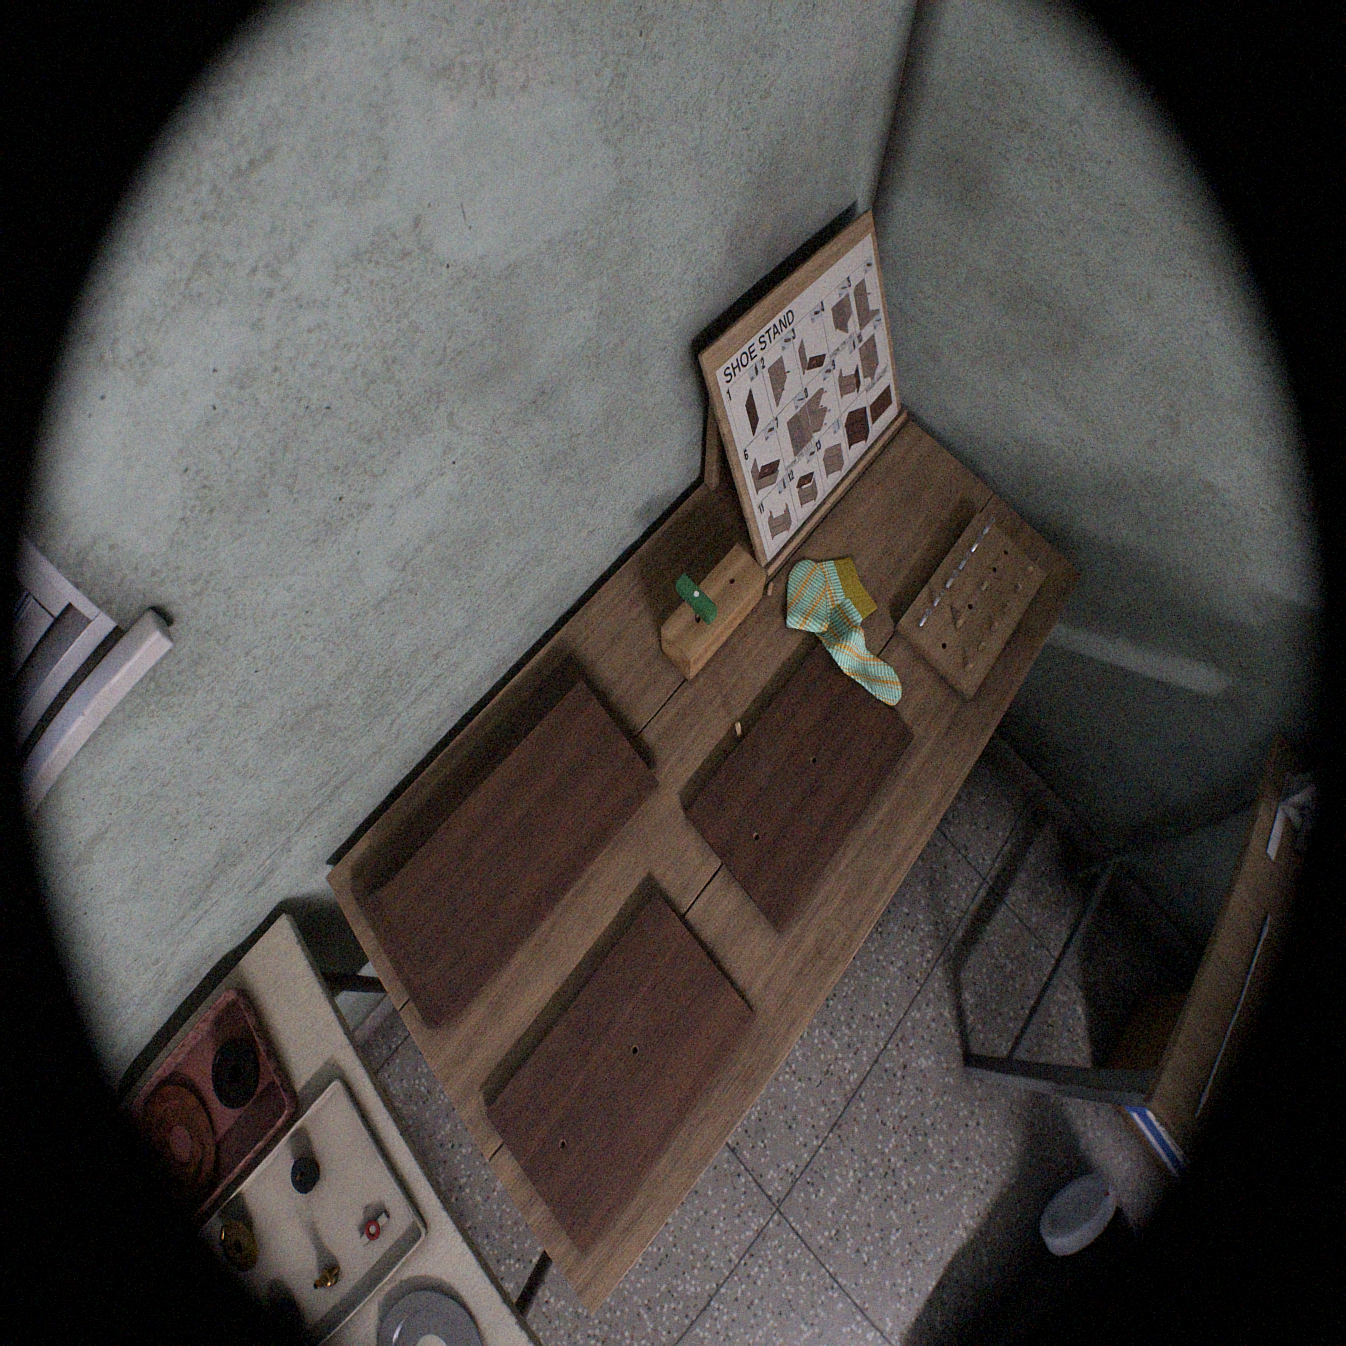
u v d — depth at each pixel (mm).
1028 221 881
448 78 430
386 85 399
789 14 651
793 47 690
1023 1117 1367
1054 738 1470
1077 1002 1460
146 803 569
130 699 497
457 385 616
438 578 758
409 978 818
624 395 845
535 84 487
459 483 697
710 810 904
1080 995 1466
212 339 404
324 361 488
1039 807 1647
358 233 449
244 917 809
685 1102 764
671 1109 761
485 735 965
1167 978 1467
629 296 739
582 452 845
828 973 835
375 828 911
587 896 875
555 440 786
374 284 485
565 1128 752
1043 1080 1078
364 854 896
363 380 528
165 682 521
